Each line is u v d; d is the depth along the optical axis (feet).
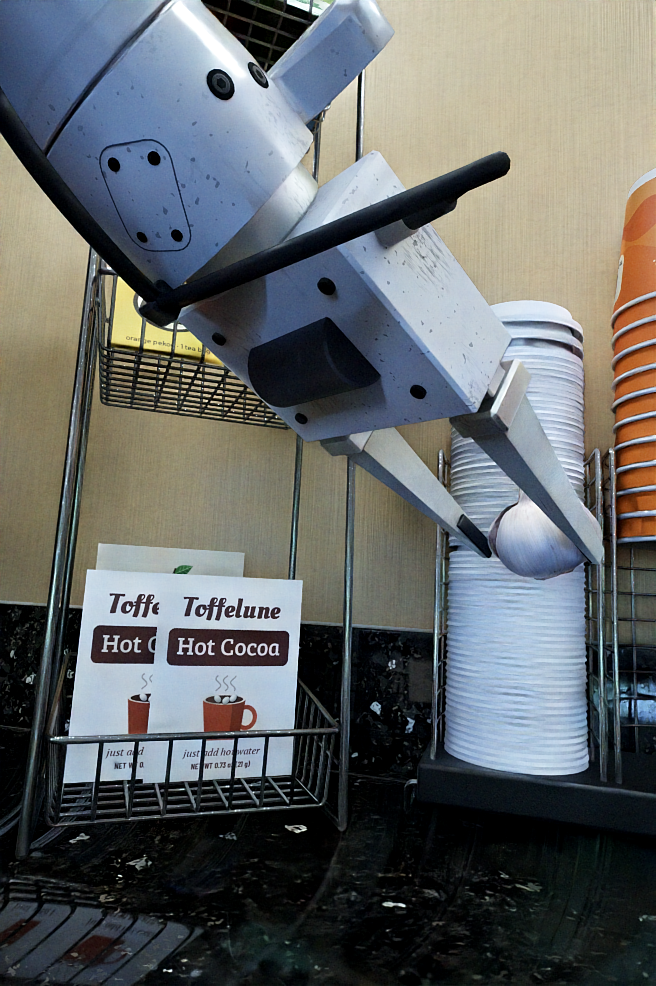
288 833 1.098
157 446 1.873
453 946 0.781
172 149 0.588
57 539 1.040
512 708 1.164
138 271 0.655
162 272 0.679
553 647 1.177
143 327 1.111
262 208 0.655
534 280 1.650
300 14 1.321
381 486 1.672
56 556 1.034
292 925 0.808
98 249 0.609
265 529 1.740
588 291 1.608
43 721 0.989
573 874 1.001
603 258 1.611
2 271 2.139
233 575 1.406
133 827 1.092
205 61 0.585
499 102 1.754
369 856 1.023
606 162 1.648
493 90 1.765
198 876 0.926
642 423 1.231
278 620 1.288
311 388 0.765
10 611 1.841
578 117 1.688
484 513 1.246
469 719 1.206
